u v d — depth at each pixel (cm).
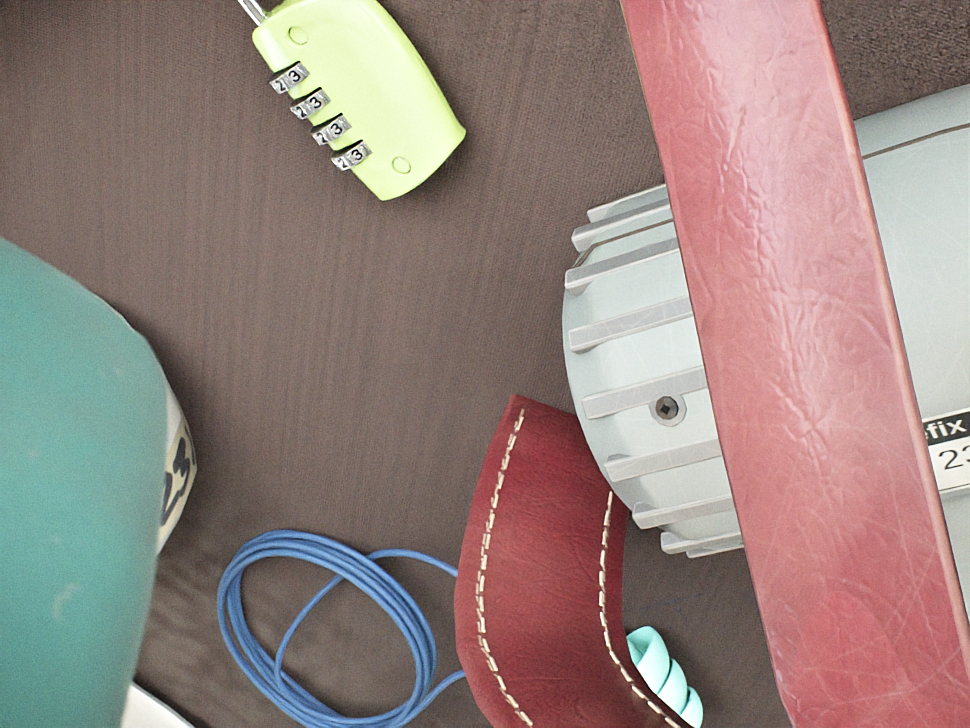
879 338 14.8
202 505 42.6
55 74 33.0
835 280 15.1
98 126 33.7
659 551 37.5
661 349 23.6
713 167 16.0
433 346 35.0
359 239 33.4
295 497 40.9
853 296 15.0
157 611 47.6
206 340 37.5
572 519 31.9
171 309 37.2
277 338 36.6
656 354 23.7
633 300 24.1
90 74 32.6
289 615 45.1
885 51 26.1
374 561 41.7
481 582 29.3
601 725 24.5
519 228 31.7
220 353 37.7
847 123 15.1
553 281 32.4
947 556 14.6
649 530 37.0
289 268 34.8
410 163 29.6
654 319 23.7
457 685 44.8
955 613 14.6
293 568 43.3
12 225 37.0
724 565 37.0
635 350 23.9
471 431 36.6
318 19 27.9
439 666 44.4
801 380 15.3
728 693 40.7
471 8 28.3
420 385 36.1
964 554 27.4
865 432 14.9
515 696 25.4
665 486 24.4
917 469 14.7
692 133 16.1
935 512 14.6
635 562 38.1
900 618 14.9
